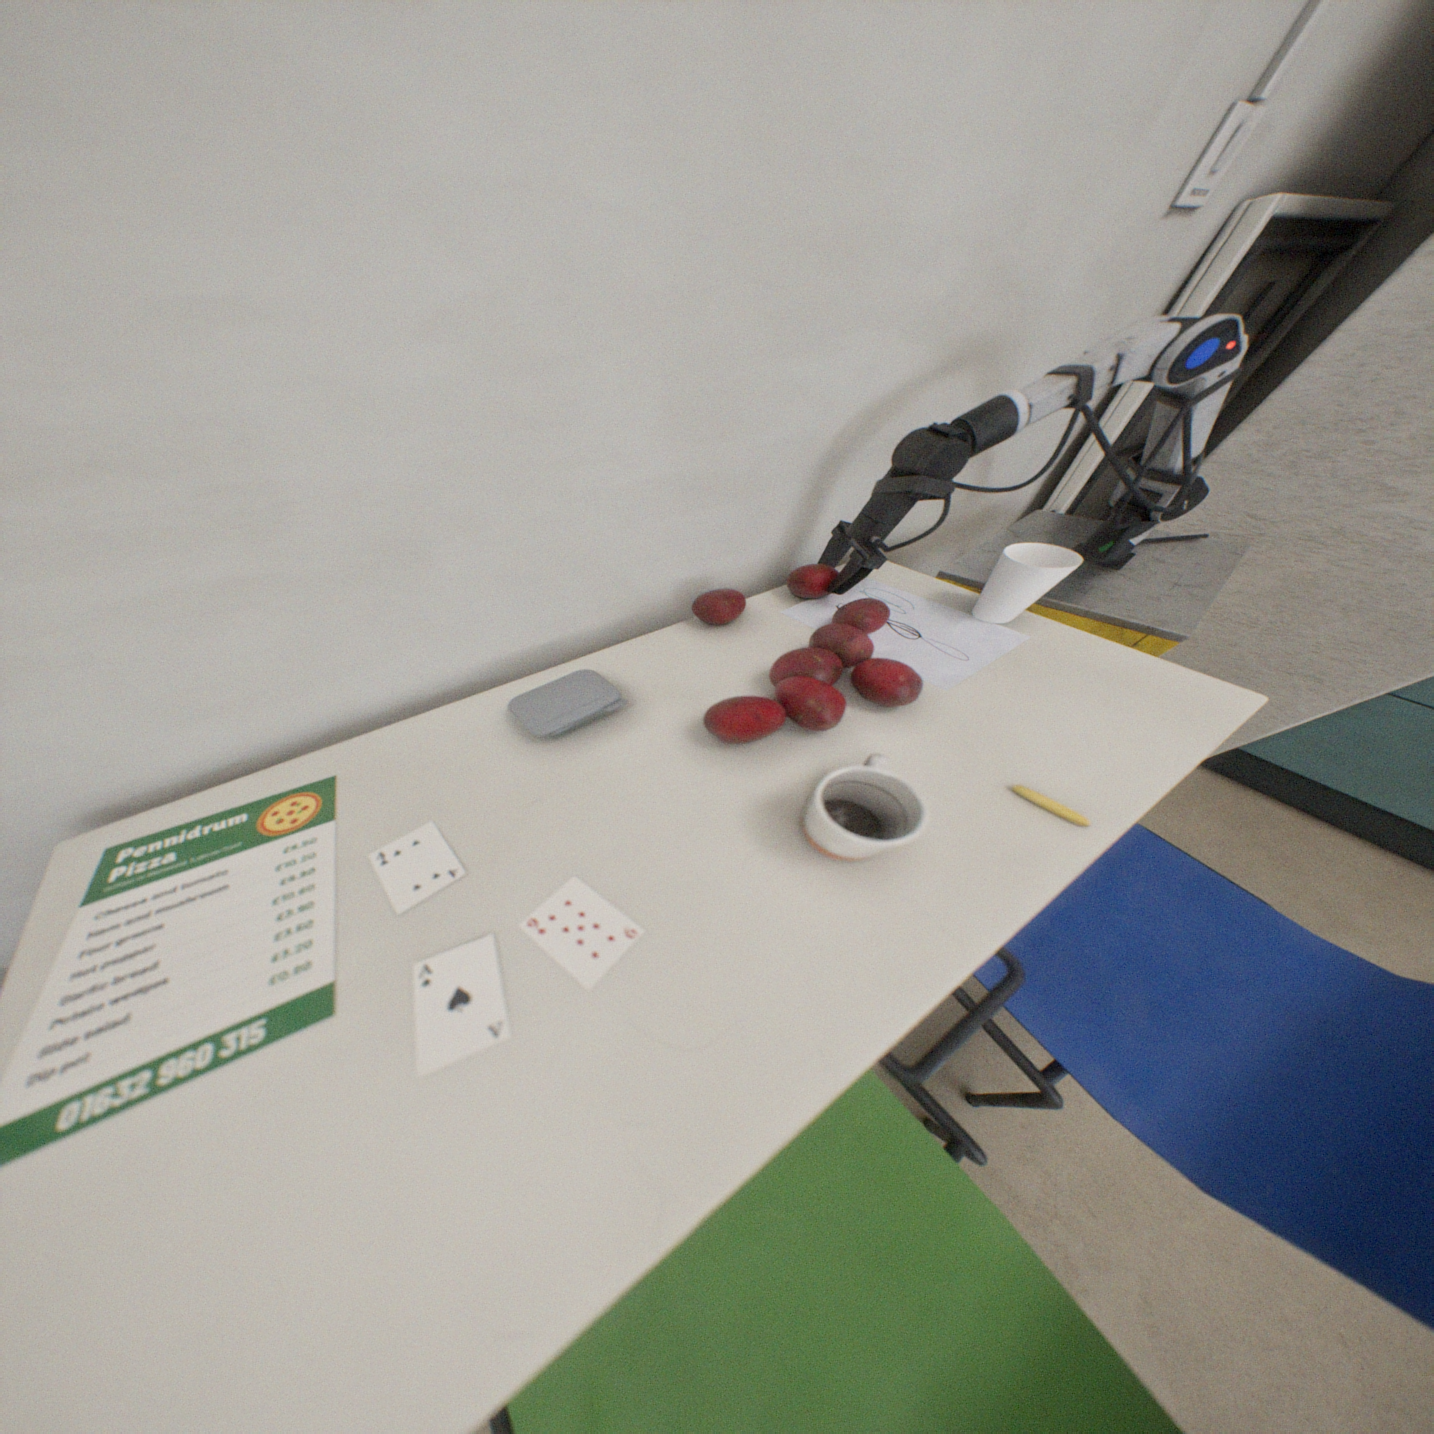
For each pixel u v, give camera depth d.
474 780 0.438
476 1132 0.248
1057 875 0.340
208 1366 0.196
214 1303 0.209
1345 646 0.769
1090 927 0.539
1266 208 0.596
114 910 0.355
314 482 0.328
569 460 0.413
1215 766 1.150
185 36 0.189
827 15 0.280
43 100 0.185
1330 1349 0.535
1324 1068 0.411
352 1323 0.203
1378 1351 0.533
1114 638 0.609
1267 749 1.005
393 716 0.544
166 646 0.361
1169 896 0.558
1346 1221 0.313
